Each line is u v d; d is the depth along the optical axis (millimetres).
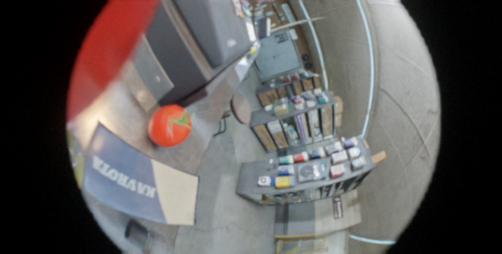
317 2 1418
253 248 1371
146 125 125
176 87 131
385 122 1006
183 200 99
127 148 63
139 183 62
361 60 1238
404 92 476
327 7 1248
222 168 1627
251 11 3396
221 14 110
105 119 60
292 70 4904
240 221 1487
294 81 3589
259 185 1639
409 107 424
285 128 2833
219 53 119
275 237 2324
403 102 530
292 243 2521
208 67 126
